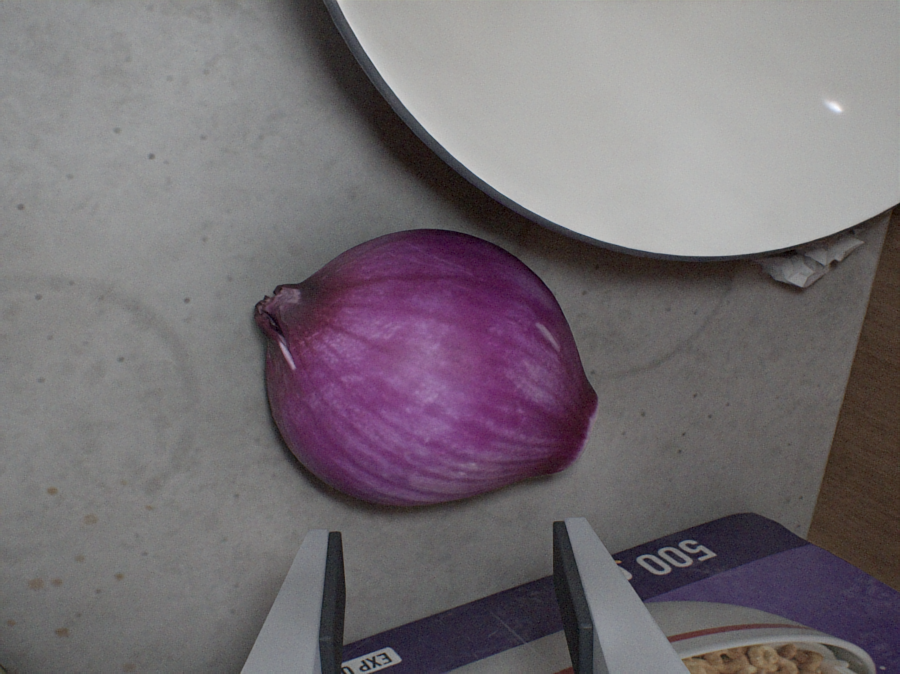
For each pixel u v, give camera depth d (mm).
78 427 285
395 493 273
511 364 264
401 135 297
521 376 265
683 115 266
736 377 376
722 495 391
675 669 166
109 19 258
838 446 468
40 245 267
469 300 264
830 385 396
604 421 358
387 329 260
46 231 267
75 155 264
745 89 273
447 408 259
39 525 289
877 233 383
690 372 367
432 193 306
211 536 311
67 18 254
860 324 393
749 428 386
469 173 209
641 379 359
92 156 266
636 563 370
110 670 311
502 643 337
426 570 346
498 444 267
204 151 276
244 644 327
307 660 171
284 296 272
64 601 299
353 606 339
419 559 344
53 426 282
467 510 346
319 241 297
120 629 308
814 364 390
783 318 377
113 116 265
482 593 359
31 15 251
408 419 259
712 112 268
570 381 284
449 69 226
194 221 281
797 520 411
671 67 274
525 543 360
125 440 291
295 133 285
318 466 275
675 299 354
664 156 255
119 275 277
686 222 243
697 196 250
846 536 466
